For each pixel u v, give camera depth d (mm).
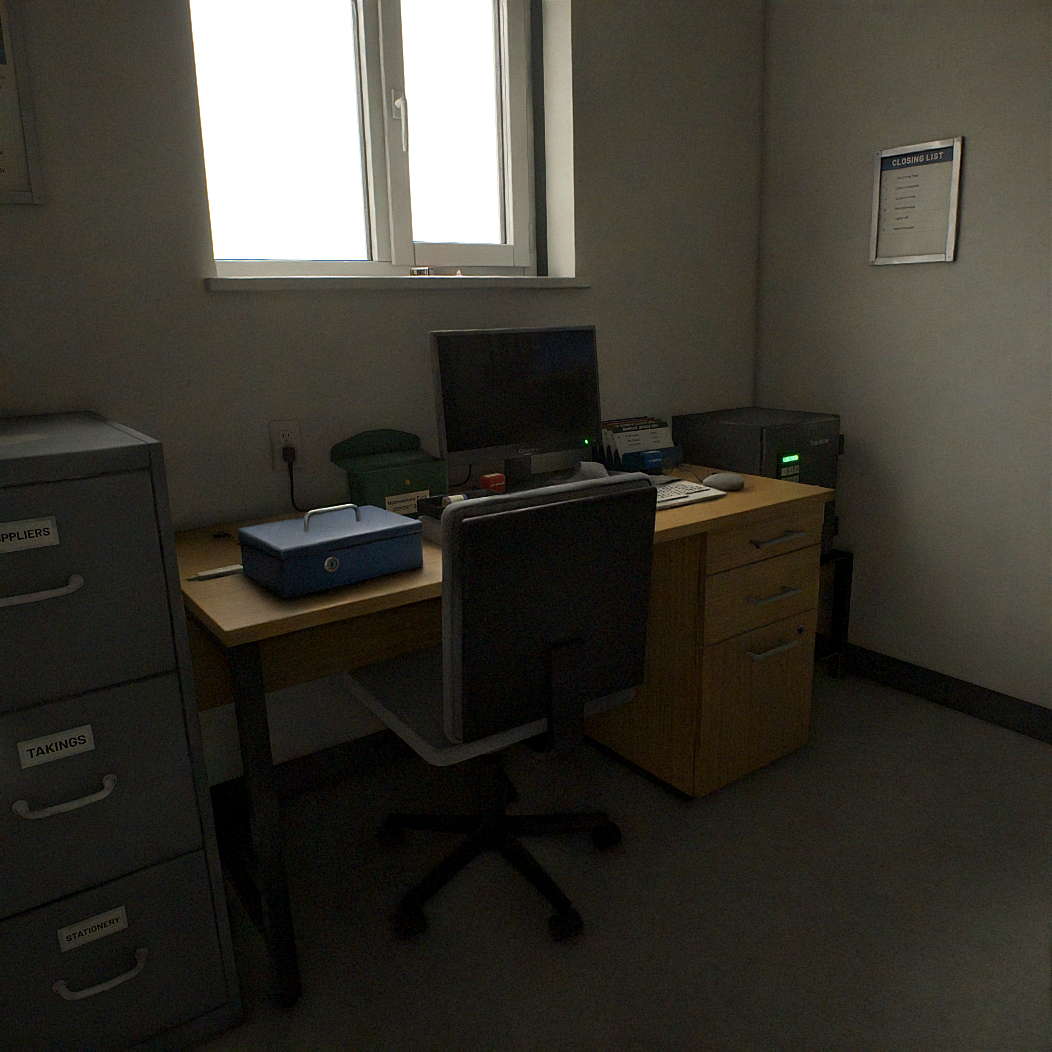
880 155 2377
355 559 1425
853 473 2641
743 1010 1431
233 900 1746
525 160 2376
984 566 2344
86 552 1154
